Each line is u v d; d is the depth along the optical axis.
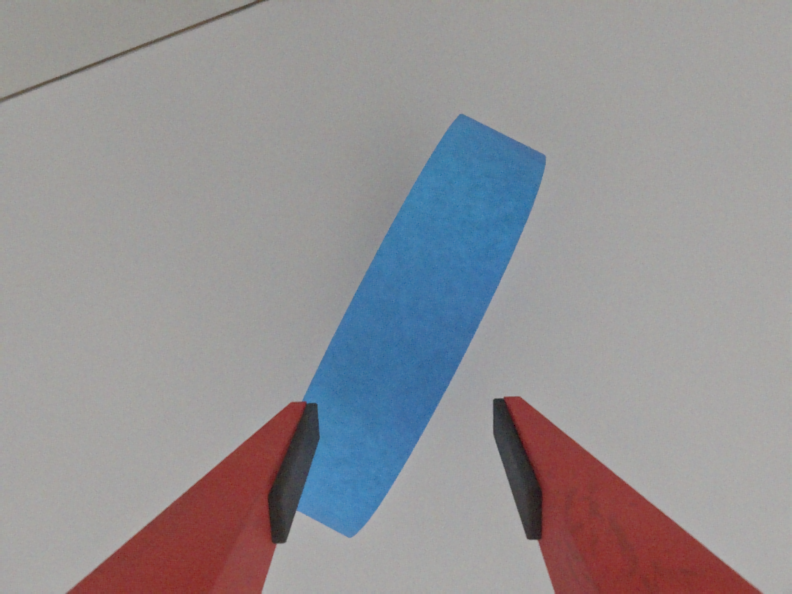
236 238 0.239
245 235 0.238
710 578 0.055
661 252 0.225
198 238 0.240
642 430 0.232
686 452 0.231
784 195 0.219
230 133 0.235
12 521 0.259
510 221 0.123
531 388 0.234
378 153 0.231
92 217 0.243
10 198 0.245
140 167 0.239
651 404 0.230
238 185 0.237
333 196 0.234
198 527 0.068
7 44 0.204
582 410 0.233
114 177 0.241
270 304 0.240
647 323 0.228
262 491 0.076
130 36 0.225
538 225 0.228
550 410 0.234
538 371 0.233
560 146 0.224
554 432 0.091
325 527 0.247
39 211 0.245
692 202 0.222
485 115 0.226
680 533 0.063
